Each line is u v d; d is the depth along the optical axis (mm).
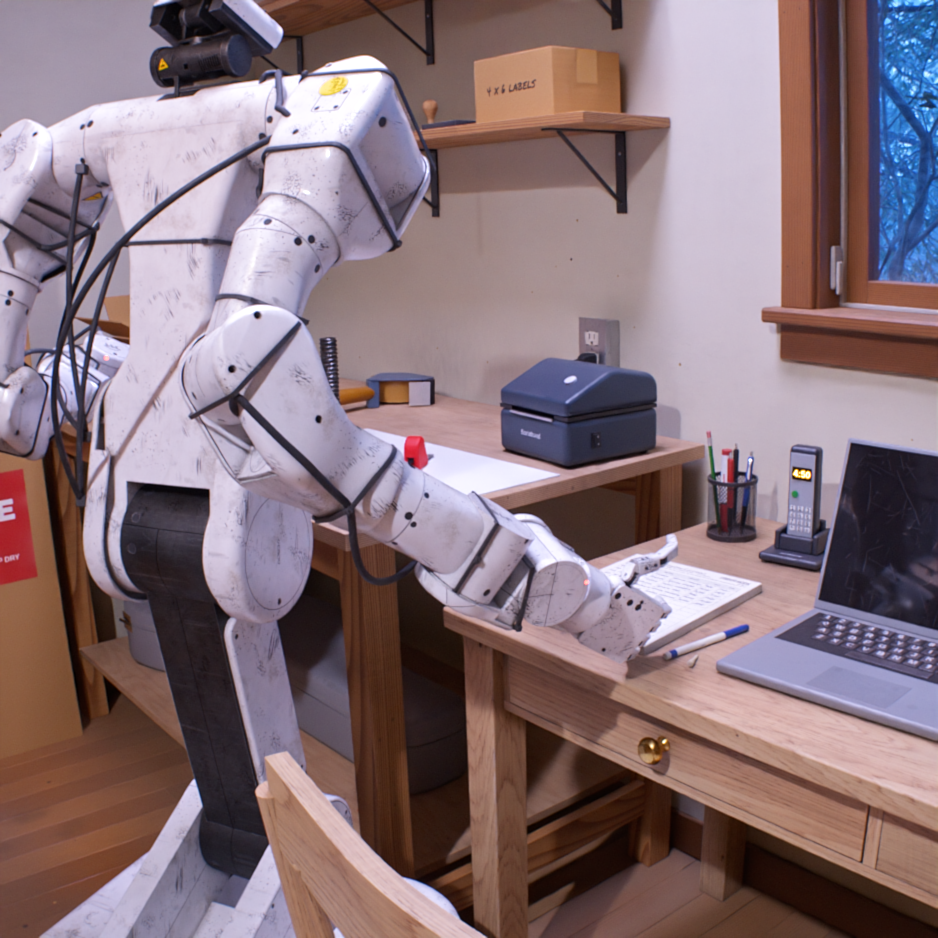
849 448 1345
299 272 921
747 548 1652
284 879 798
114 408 1156
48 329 2652
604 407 1740
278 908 1204
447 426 2101
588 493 2153
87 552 1161
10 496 2448
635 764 1268
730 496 1672
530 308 2190
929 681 1117
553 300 2134
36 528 2503
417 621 2717
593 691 1303
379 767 1566
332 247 949
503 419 1848
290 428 881
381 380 2303
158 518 1138
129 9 2627
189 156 1080
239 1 1080
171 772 2472
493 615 1035
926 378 1533
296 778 747
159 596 1178
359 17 2455
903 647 1208
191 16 1109
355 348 2721
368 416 2231
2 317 1168
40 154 1137
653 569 1152
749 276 1756
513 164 2152
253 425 868
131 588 1192
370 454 942
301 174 929
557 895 1974
